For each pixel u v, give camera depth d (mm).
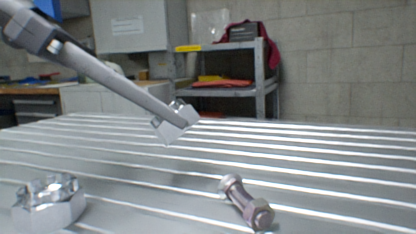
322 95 1709
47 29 228
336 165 340
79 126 608
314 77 1709
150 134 511
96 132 555
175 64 1929
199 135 486
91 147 453
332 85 1677
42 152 442
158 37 1763
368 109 1623
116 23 1872
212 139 458
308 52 1698
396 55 1523
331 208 242
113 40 1908
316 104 1732
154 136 499
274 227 220
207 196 278
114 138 498
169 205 261
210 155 385
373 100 1605
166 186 300
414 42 1482
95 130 565
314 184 287
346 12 1581
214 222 232
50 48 231
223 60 1924
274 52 1516
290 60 1747
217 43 1575
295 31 1706
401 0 1473
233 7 1832
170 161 371
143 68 2202
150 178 322
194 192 285
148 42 1800
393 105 1570
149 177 325
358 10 1557
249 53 1843
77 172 354
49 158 411
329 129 490
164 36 1745
